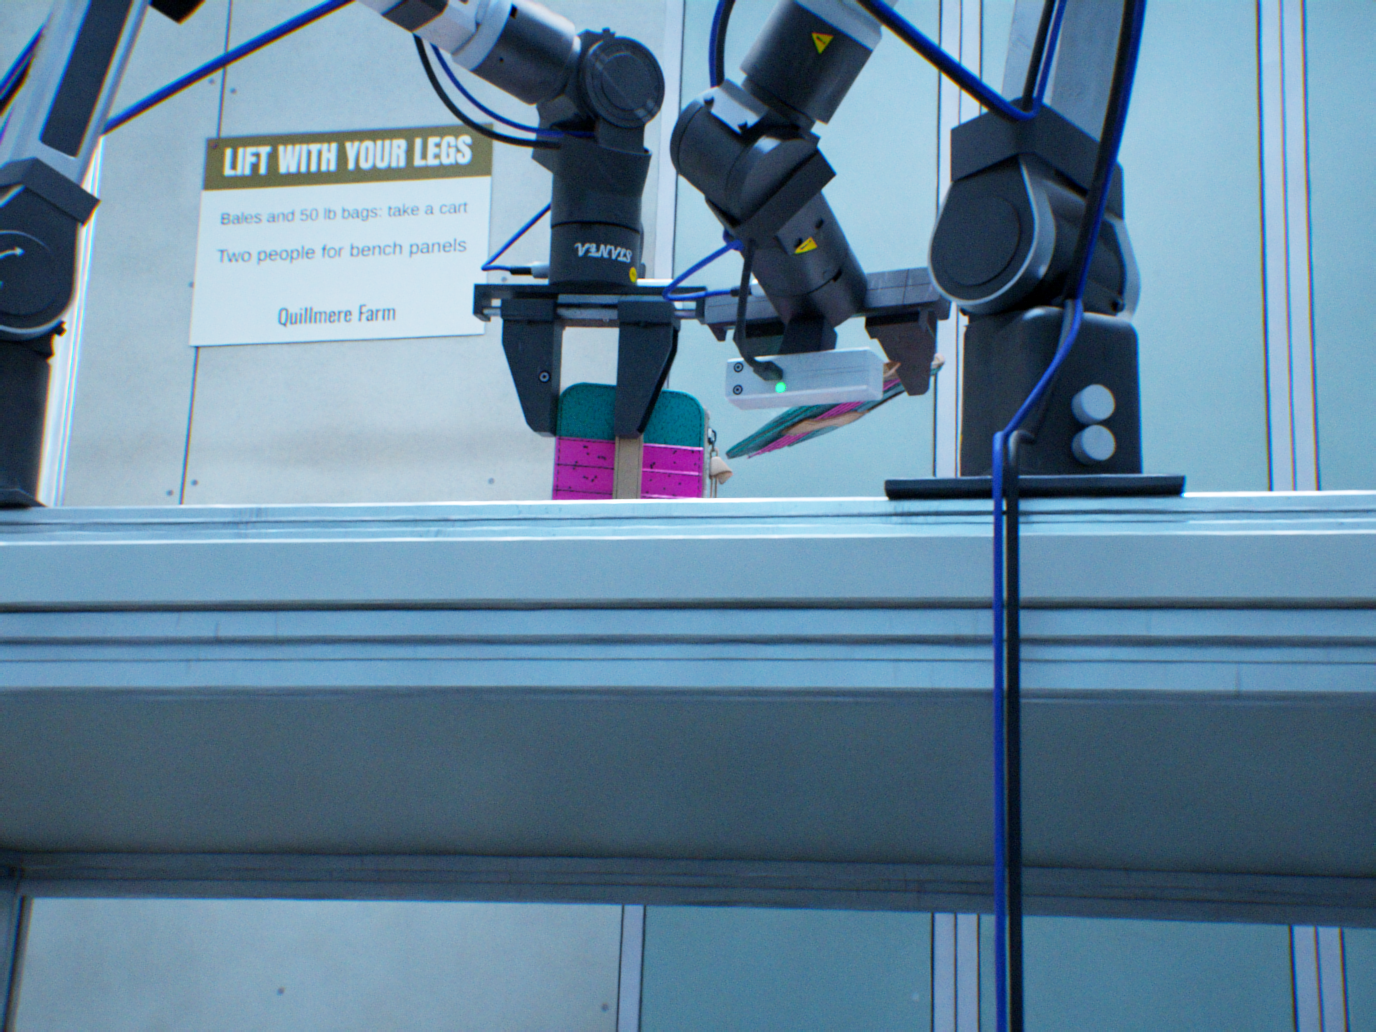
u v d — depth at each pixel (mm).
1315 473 2080
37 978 2658
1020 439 904
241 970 2612
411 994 2565
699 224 2274
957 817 1579
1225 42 2219
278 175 2904
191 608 1004
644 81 1359
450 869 1933
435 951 2574
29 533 1031
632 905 2087
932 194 2233
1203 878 1816
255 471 2793
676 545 960
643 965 2070
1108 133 936
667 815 1635
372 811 1672
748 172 1144
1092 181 950
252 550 996
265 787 1563
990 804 1509
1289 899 1808
